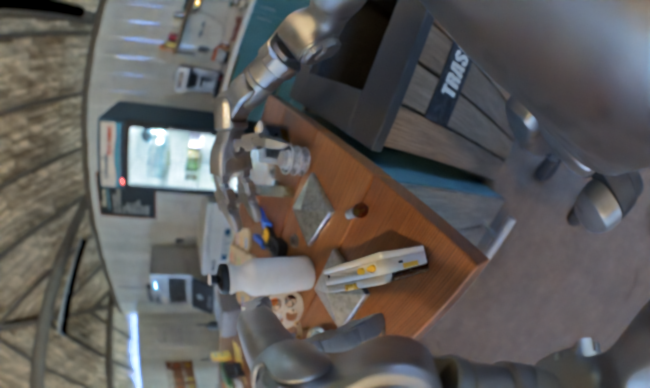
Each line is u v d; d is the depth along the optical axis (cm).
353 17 73.6
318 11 23.8
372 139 48.8
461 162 70.1
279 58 30.7
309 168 52.8
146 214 269.0
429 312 26.1
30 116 119.5
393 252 24.6
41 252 163.2
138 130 210.1
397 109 46.4
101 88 174.0
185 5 164.1
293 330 54.3
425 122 53.4
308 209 47.2
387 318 31.5
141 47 177.2
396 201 32.7
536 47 6.0
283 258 47.2
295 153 52.8
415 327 27.4
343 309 37.3
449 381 10.4
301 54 28.4
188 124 189.2
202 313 407.8
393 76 44.5
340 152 44.1
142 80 195.8
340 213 42.8
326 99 64.2
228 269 40.0
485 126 67.2
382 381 8.8
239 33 171.9
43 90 126.2
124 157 165.8
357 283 25.9
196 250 318.7
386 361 9.6
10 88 81.1
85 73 161.5
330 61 79.9
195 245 331.6
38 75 111.2
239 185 44.4
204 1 183.1
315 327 41.8
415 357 9.9
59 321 104.1
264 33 181.7
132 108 179.5
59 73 139.0
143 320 330.9
